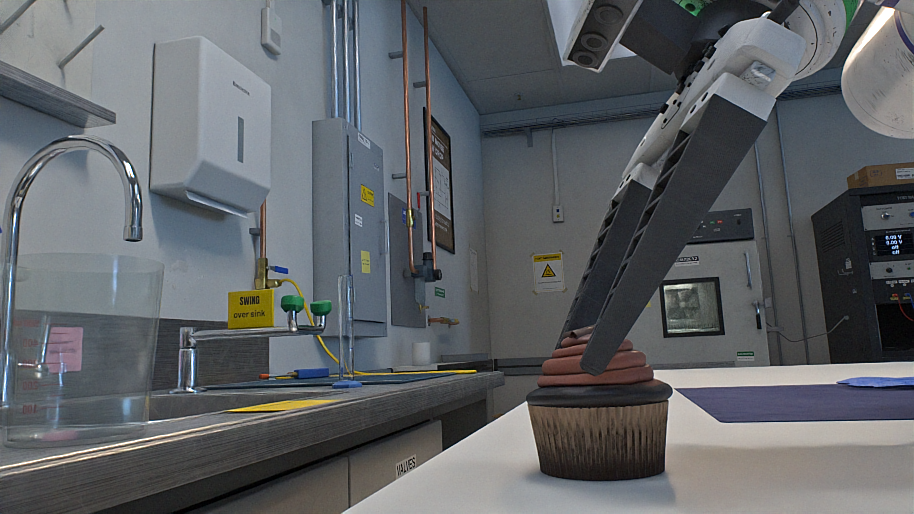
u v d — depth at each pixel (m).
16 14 1.051
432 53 3.806
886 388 0.660
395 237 2.905
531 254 4.779
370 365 2.524
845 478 0.252
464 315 4.054
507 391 4.682
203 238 1.575
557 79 4.433
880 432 0.367
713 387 0.782
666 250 0.267
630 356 0.279
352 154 2.194
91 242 1.240
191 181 1.385
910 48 0.419
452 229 3.912
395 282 2.858
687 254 3.709
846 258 3.699
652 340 3.691
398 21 3.219
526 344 4.696
